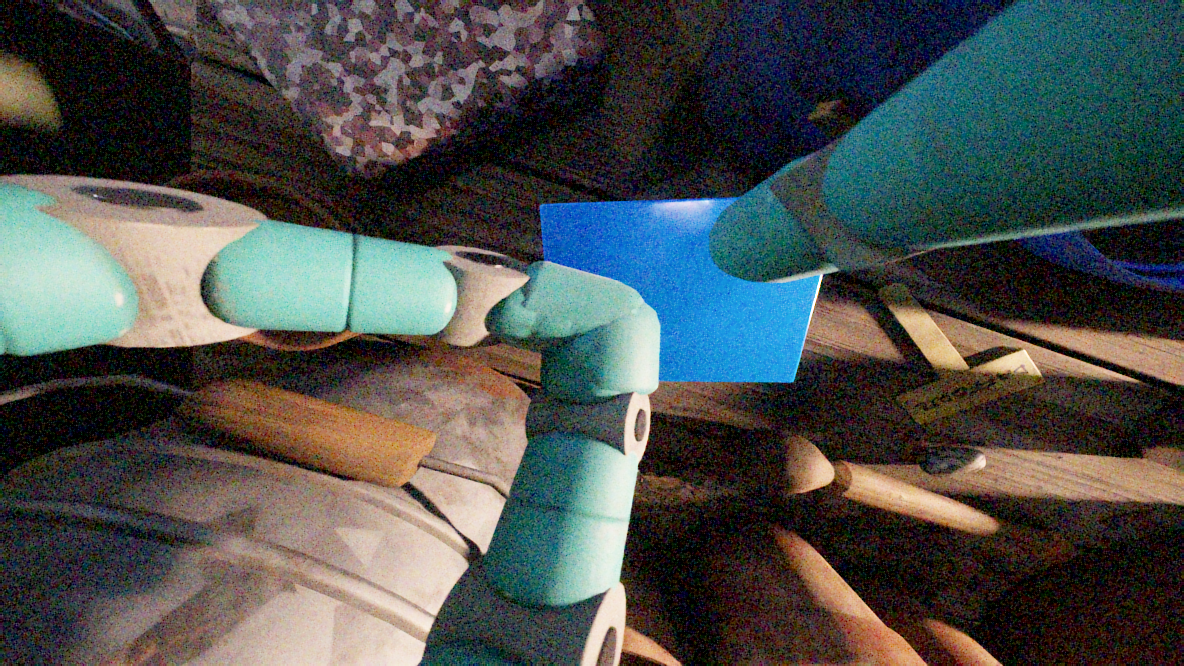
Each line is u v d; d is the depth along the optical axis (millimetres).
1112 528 224
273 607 67
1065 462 207
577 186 171
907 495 193
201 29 146
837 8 65
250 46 121
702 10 131
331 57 121
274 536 77
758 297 104
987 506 226
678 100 144
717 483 237
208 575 67
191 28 834
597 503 54
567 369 65
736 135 128
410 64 120
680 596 289
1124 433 195
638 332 66
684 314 108
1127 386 183
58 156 162
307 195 143
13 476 89
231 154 166
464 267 57
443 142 134
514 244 174
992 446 206
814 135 98
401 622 77
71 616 56
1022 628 249
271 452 88
